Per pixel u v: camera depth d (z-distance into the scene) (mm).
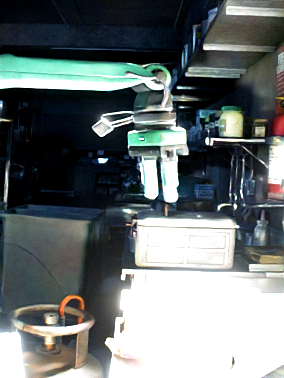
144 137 820
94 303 2920
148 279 1595
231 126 2171
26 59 752
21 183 10086
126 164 12442
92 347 2632
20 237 2707
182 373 674
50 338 1349
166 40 7269
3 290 2696
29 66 752
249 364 738
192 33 3202
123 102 13163
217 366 676
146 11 6580
